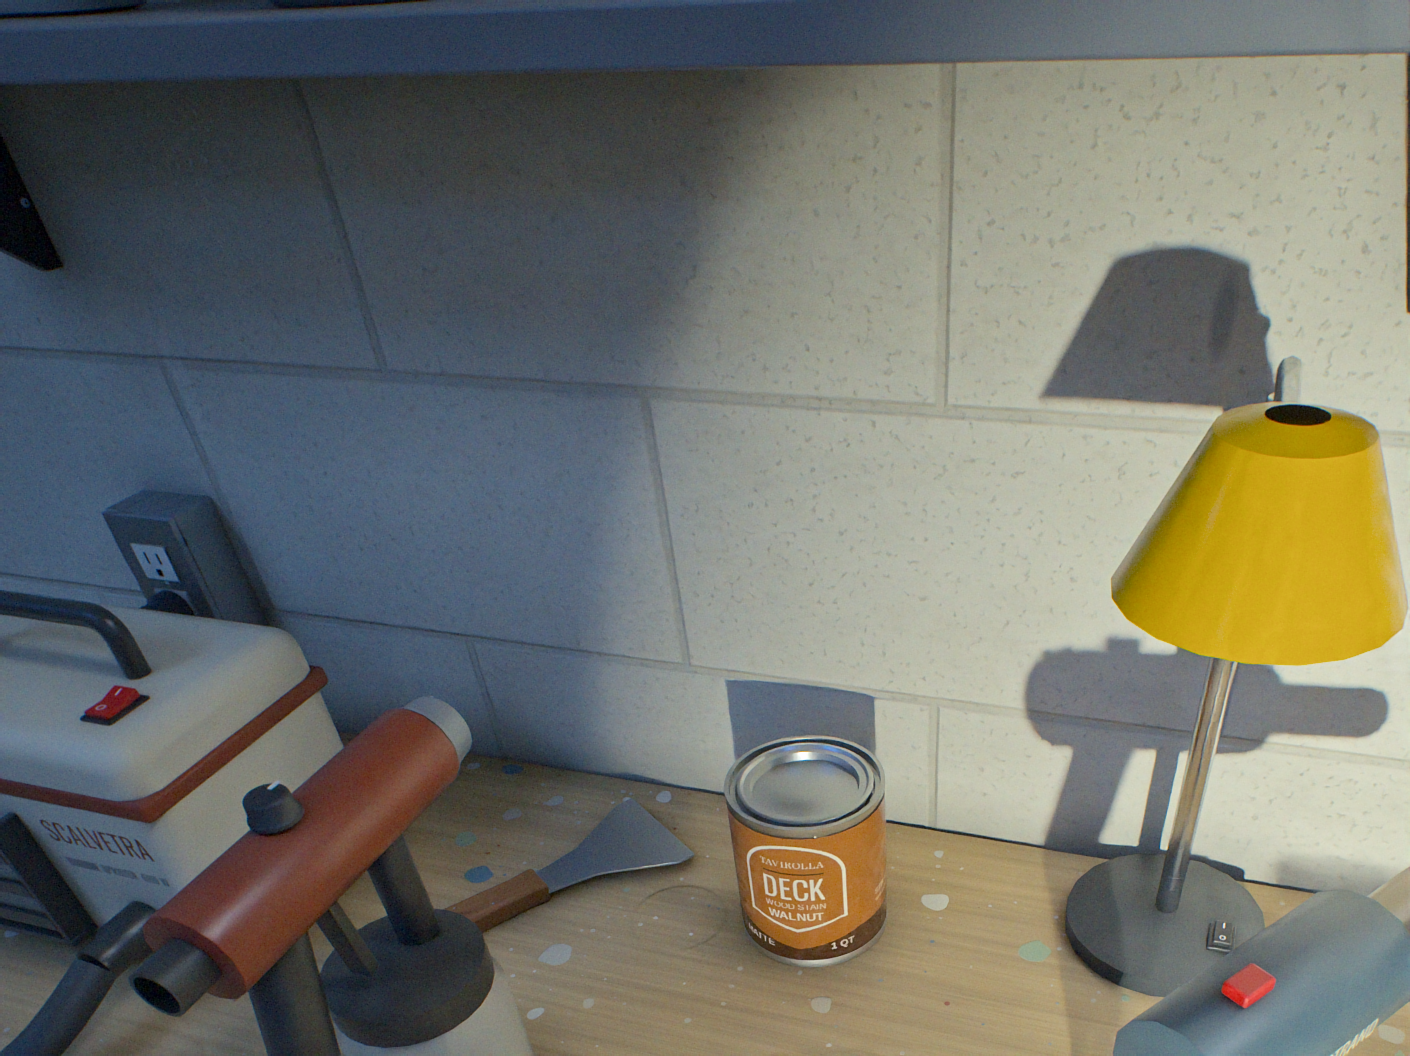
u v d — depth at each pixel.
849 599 0.759
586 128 0.610
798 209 0.603
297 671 0.756
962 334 0.620
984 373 0.631
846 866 0.708
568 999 0.752
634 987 0.757
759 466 0.714
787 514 0.730
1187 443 0.621
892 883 0.826
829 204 0.597
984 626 0.740
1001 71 0.534
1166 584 0.418
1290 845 0.781
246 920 0.462
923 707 0.801
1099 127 0.536
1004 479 0.668
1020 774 0.814
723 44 0.397
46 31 0.472
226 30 0.449
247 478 0.857
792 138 0.581
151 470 0.883
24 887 0.732
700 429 0.709
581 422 0.733
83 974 0.701
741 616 0.797
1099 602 0.703
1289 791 0.752
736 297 0.646
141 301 0.778
